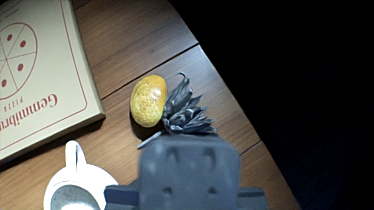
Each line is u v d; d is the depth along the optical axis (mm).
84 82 363
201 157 112
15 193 360
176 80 410
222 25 1245
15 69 363
